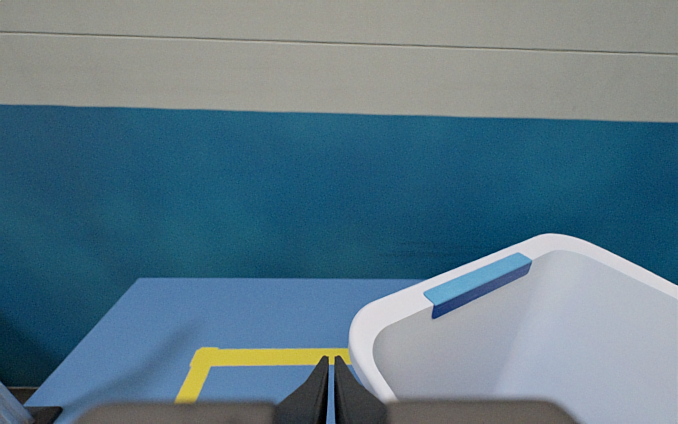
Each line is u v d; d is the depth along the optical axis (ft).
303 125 2.445
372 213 2.857
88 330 3.606
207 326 1.941
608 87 2.329
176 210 2.817
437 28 2.124
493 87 2.320
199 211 2.825
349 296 2.226
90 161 2.573
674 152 2.594
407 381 0.772
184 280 2.333
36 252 3.035
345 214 2.859
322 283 2.348
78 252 3.041
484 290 0.766
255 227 2.919
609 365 0.864
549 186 2.740
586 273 0.886
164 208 2.805
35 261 3.090
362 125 2.450
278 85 2.295
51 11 2.049
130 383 1.590
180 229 2.920
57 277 3.198
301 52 2.188
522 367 1.097
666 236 3.028
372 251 3.078
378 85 2.303
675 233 3.011
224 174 2.646
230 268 3.165
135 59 2.197
